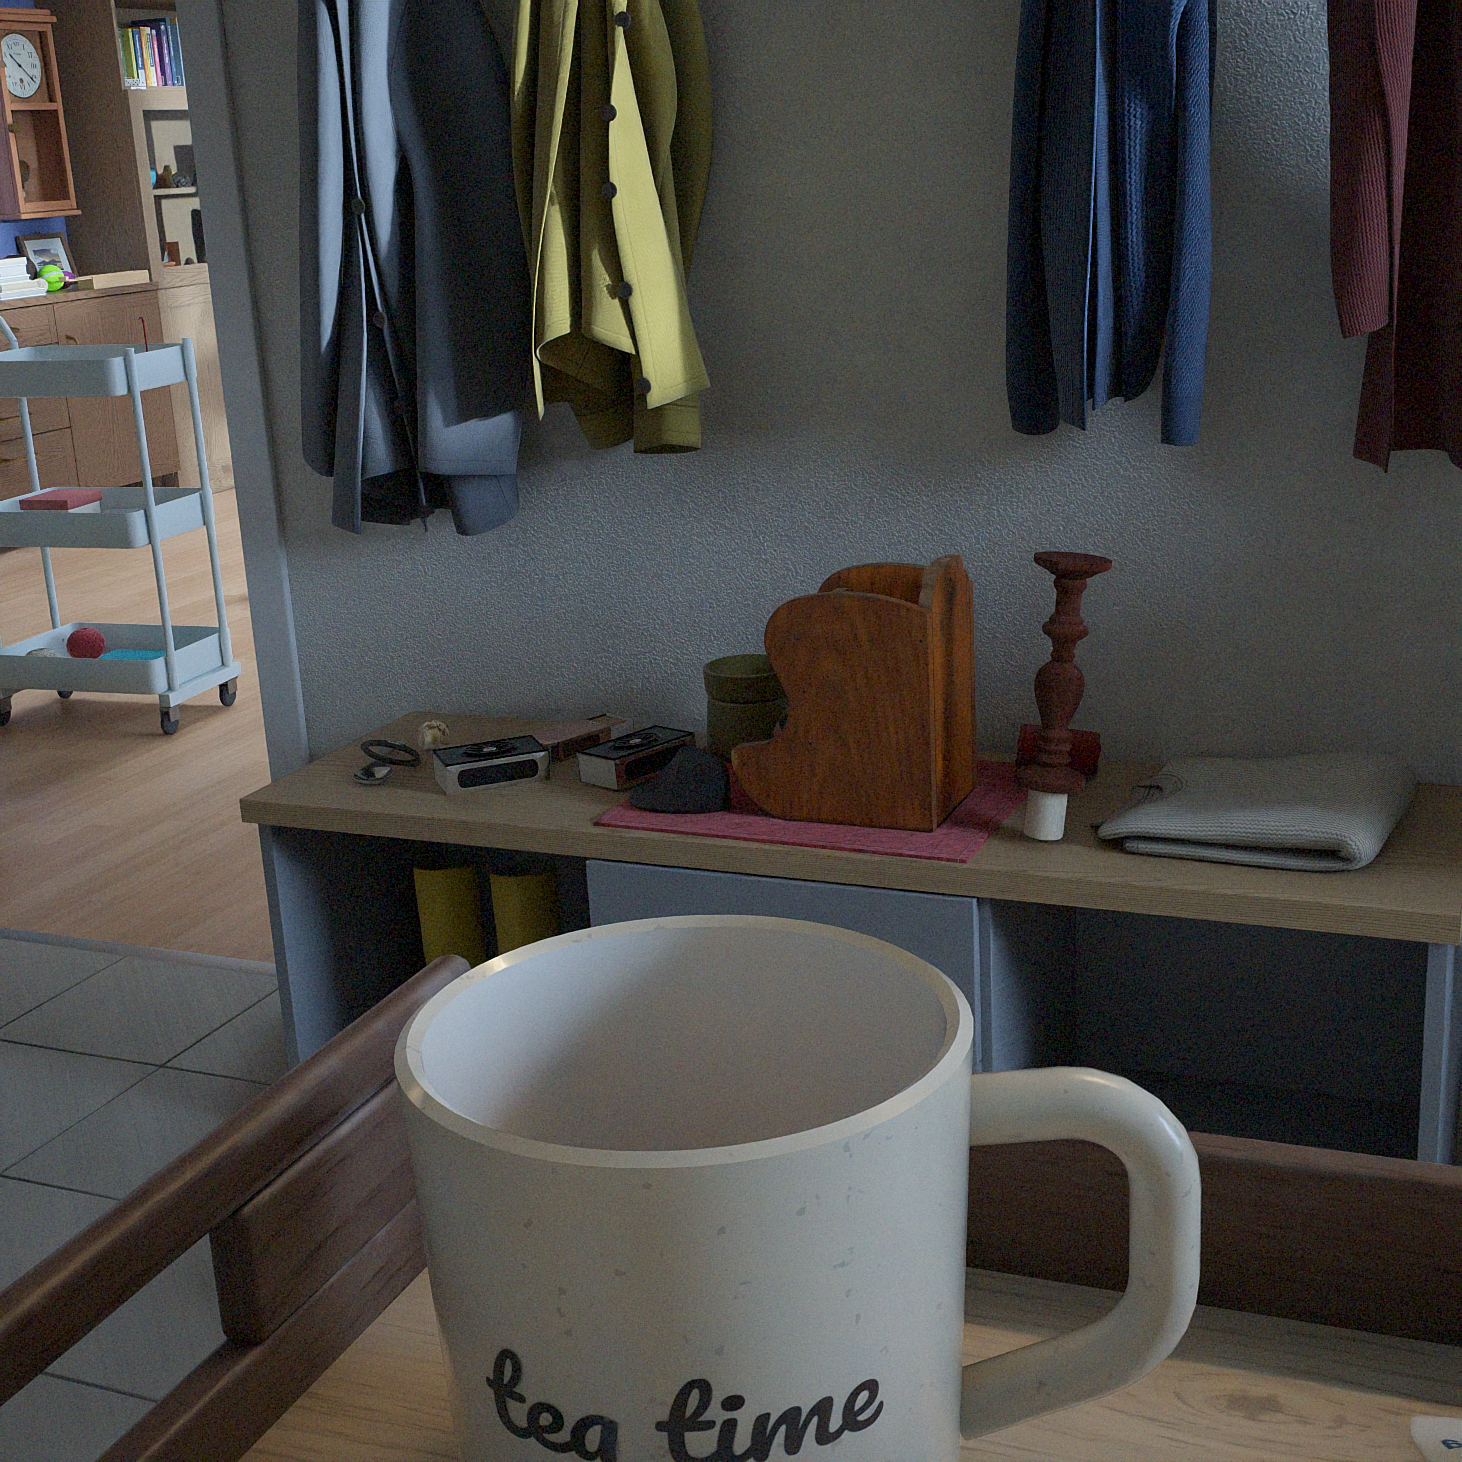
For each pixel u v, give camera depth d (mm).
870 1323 281
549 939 339
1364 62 1843
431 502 2476
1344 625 2126
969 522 2260
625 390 2325
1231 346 2092
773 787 2098
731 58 2218
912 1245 284
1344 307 1907
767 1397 277
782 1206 268
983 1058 2019
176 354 4171
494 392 2323
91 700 4513
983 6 2095
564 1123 344
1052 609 2250
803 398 2297
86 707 4455
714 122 2247
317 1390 364
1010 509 2236
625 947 343
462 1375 297
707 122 2213
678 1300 270
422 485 2363
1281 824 1890
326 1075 366
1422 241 1968
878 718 2027
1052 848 1992
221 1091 2564
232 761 3988
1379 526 2083
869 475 2292
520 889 2299
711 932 344
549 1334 278
